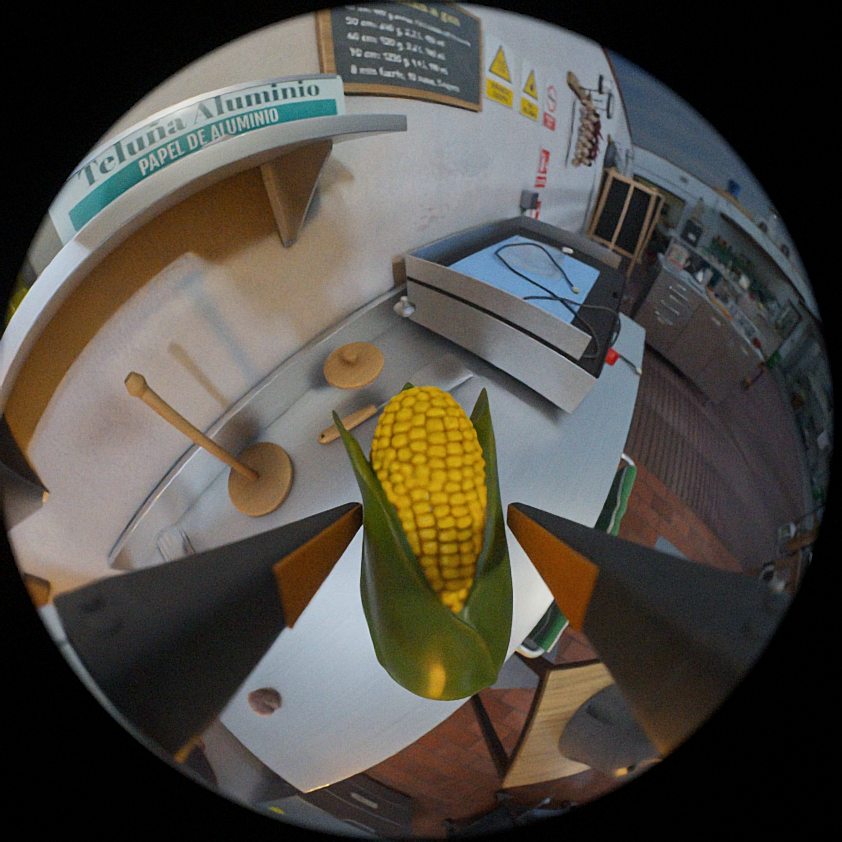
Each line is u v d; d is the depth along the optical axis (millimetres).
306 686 238
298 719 196
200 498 404
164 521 343
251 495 395
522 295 444
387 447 78
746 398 1501
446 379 515
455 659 56
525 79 233
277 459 431
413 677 61
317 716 205
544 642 274
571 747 141
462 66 165
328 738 179
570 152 696
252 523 384
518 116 371
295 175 195
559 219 1141
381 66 128
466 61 152
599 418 466
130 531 270
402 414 79
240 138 75
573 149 692
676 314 1277
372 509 71
